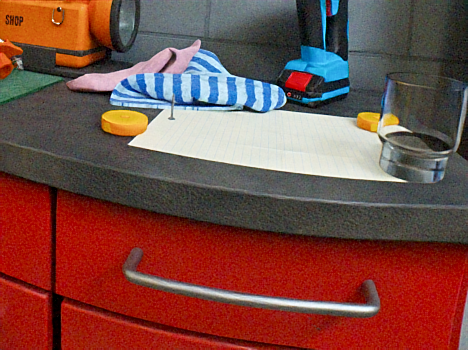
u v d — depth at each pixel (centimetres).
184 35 79.1
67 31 65.4
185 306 32.0
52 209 36.7
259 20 74.7
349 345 27.1
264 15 74.4
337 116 49.7
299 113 50.9
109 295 34.4
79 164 32.8
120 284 34.0
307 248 28.9
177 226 32.4
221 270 31.1
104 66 70.0
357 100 58.8
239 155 35.9
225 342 31.2
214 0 77.3
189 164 33.5
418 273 25.6
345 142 39.4
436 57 63.9
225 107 50.5
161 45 80.5
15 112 43.7
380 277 26.7
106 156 34.0
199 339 31.8
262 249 30.1
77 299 35.4
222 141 39.5
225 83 52.5
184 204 30.0
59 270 36.0
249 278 30.3
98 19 63.9
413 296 25.6
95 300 34.8
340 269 27.9
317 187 29.0
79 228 35.3
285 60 73.1
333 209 26.5
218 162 34.1
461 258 24.5
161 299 32.7
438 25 63.9
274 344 30.4
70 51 65.1
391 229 24.9
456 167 30.3
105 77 55.4
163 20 80.4
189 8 78.8
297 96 55.1
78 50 64.8
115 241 34.2
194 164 33.5
